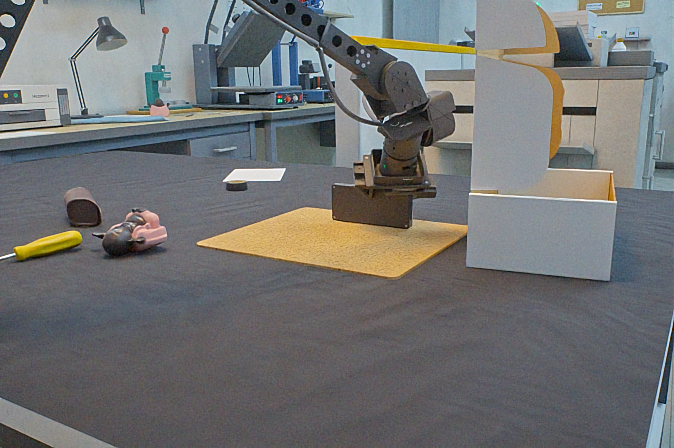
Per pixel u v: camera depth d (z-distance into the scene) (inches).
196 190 58.45
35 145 83.91
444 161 82.52
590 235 31.41
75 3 117.15
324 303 29.13
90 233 42.85
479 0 30.97
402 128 37.22
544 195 41.87
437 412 19.64
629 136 71.35
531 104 31.40
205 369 22.73
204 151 116.05
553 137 40.74
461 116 80.13
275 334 25.72
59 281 32.81
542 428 18.67
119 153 87.75
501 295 29.85
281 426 18.98
